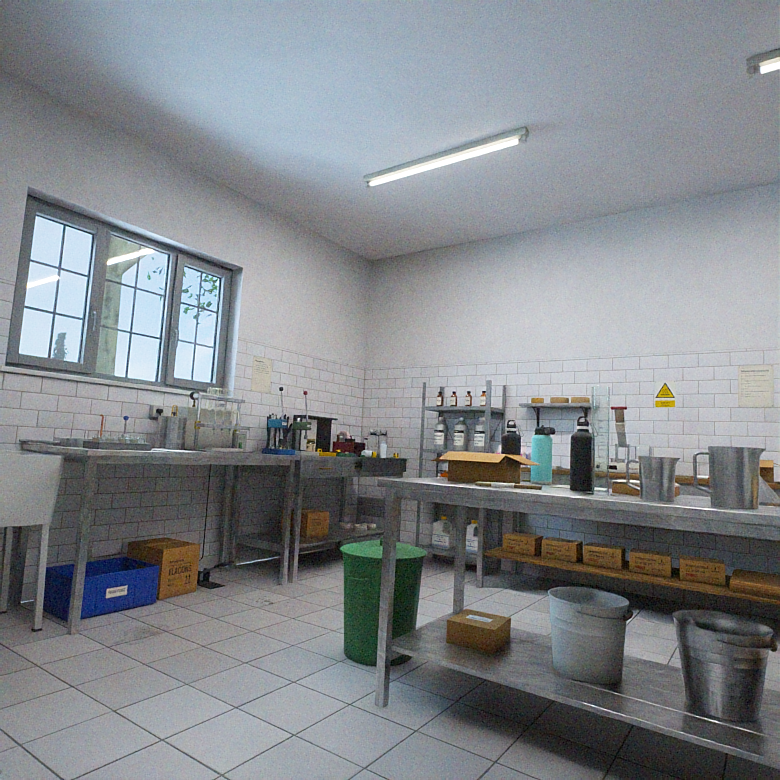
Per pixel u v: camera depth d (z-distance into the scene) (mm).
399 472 5035
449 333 5295
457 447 4792
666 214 4299
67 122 3403
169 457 3131
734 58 2736
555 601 1984
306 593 3652
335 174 4114
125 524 3662
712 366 4000
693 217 4186
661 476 1725
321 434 5028
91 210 3525
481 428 4688
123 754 1700
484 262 5167
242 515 4465
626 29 2589
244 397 4503
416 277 5594
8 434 3112
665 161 3701
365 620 2506
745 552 3757
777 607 3624
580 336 4572
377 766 1707
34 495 2681
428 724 1987
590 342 4519
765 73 2829
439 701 2173
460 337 5221
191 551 3528
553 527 4517
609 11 2490
